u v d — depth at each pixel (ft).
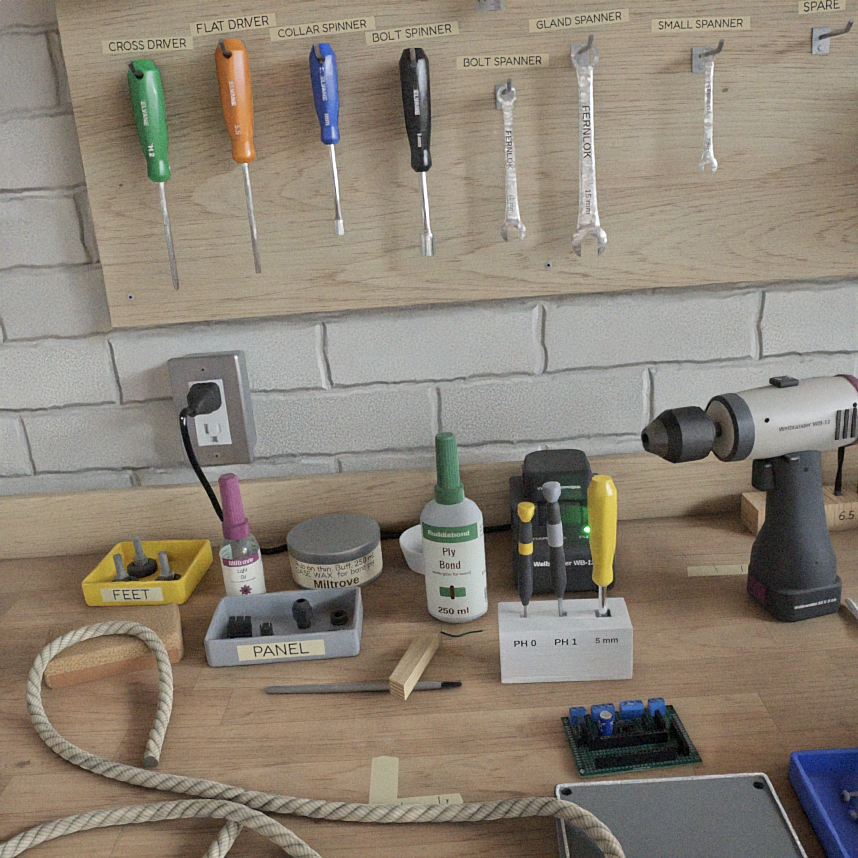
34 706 2.062
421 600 2.519
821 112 2.547
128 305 2.742
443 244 2.679
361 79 2.524
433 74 2.519
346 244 2.679
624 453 2.898
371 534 2.647
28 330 2.882
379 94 2.538
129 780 1.834
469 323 2.871
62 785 1.856
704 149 2.503
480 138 2.577
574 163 2.599
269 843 1.660
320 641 2.238
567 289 2.722
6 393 2.953
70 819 1.708
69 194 2.739
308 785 1.810
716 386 2.939
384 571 2.708
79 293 2.841
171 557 2.863
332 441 3.006
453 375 2.929
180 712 2.084
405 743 1.918
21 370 2.927
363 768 1.849
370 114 2.556
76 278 2.825
